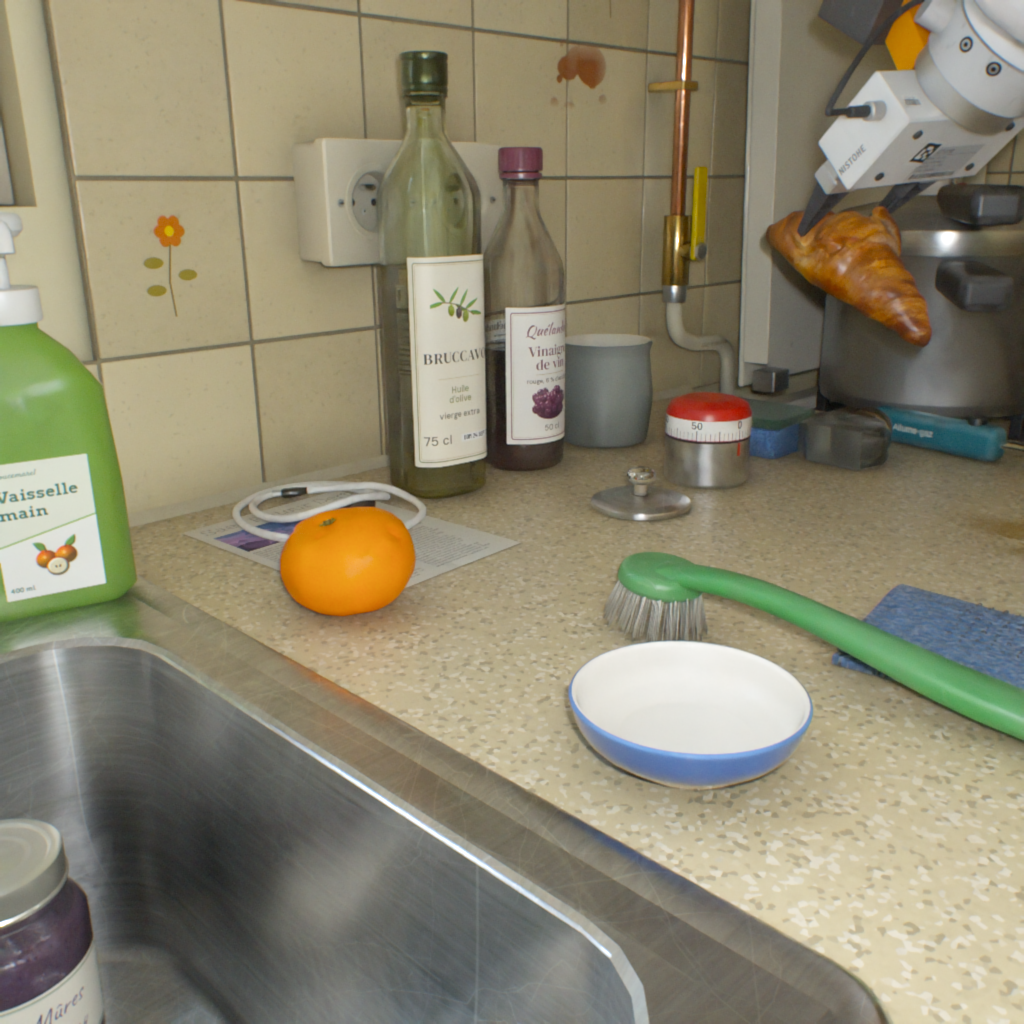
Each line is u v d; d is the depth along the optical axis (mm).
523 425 773
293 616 526
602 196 931
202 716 462
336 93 716
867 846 341
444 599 546
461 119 798
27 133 594
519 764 390
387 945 381
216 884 478
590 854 332
